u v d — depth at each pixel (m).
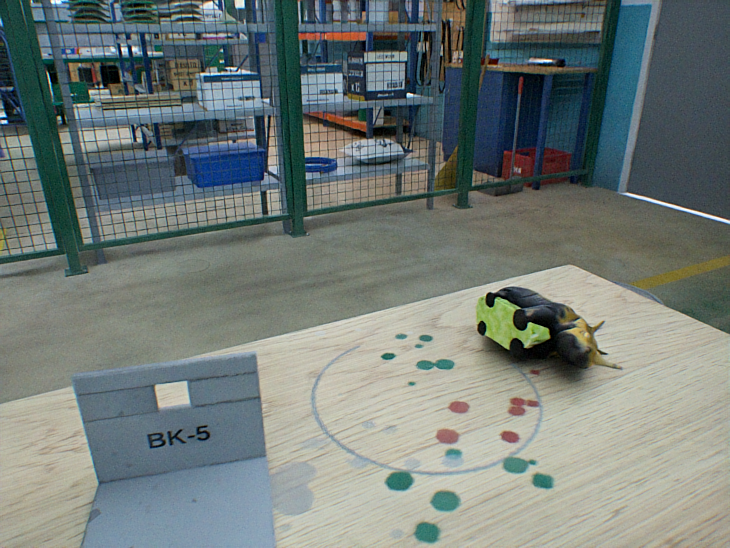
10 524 0.308
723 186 3.297
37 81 2.321
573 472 0.341
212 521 0.302
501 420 0.387
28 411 0.400
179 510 0.310
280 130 2.939
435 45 3.182
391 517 0.310
